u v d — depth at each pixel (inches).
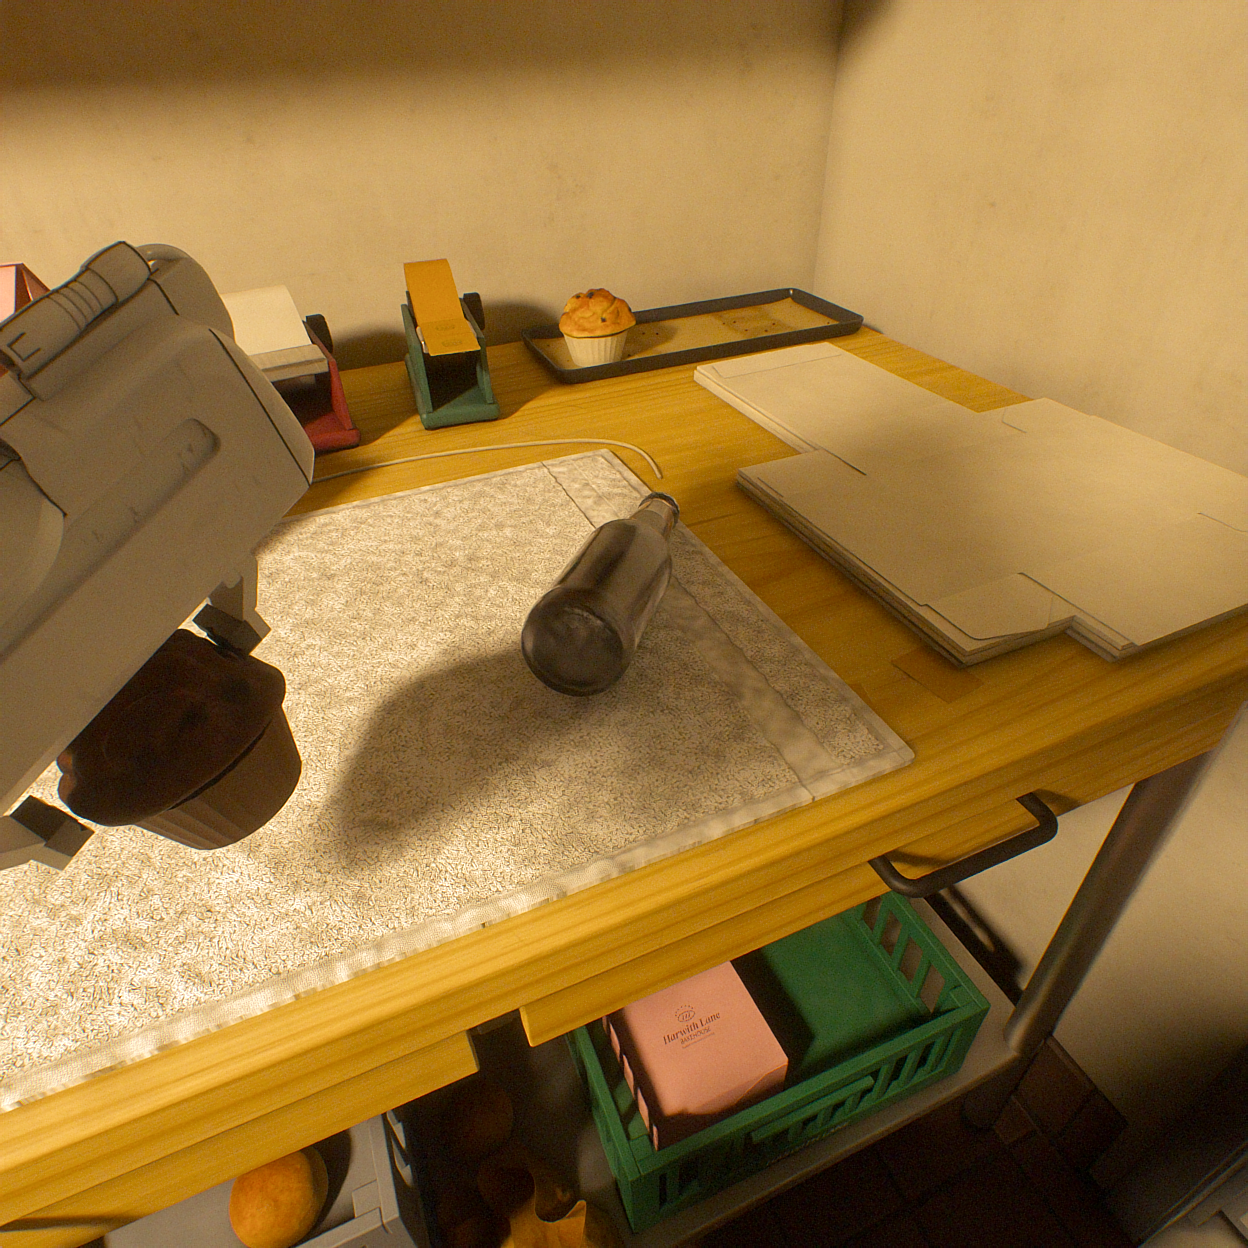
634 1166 27.57
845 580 19.69
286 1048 11.10
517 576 20.10
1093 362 27.88
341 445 26.64
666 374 31.73
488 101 31.00
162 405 8.30
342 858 13.39
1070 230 27.37
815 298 37.34
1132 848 26.76
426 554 21.12
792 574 20.00
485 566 20.53
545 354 32.20
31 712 8.37
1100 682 16.39
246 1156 14.91
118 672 9.16
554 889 12.77
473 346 25.08
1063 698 16.05
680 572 19.96
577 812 13.98
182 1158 14.14
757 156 36.30
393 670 17.31
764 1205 39.06
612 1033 35.08
